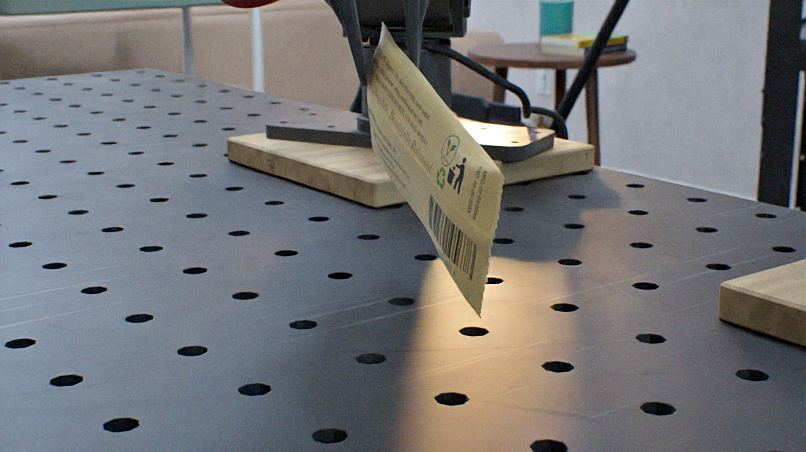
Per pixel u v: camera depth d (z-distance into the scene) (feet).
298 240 2.120
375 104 1.794
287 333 1.643
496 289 1.833
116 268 1.956
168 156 2.884
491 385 1.456
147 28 7.822
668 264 1.960
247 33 8.349
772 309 1.602
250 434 1.321
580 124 12.864
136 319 1.730
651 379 1.472
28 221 2.266
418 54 1.797
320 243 2.100
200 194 2.482
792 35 6.324
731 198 2.418
